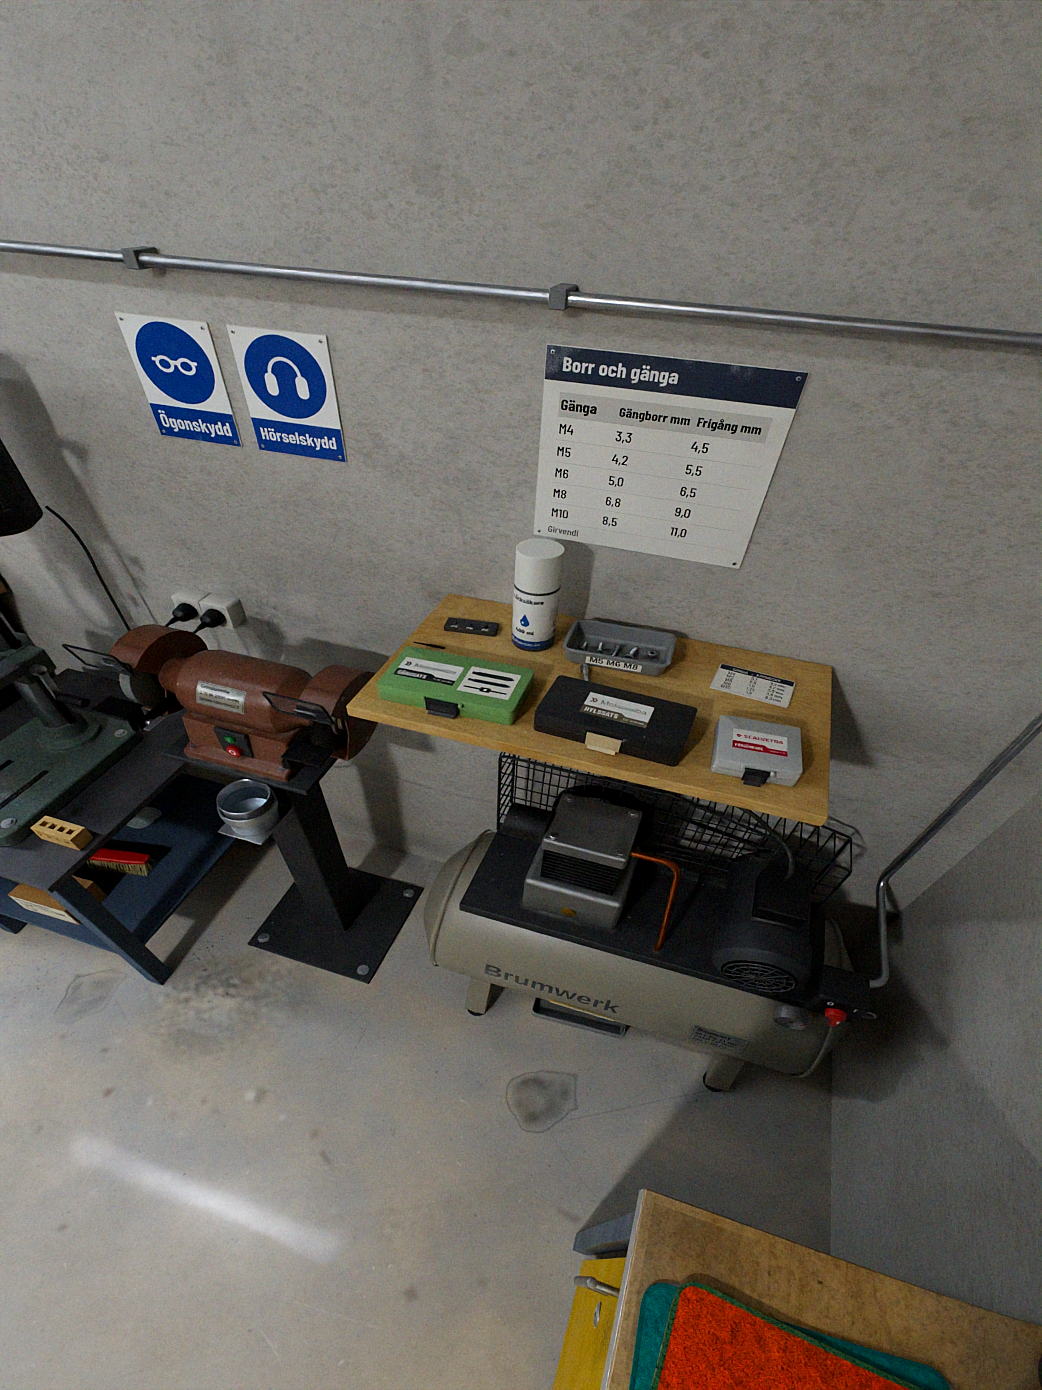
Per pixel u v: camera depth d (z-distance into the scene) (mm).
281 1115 1428
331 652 1378
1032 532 801
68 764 1381
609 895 1184
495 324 809
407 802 1749
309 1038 1553
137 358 991
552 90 638
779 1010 1144
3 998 1598
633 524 951
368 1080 1488
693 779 833
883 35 551
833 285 683
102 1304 1188
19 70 758
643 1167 1378
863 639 981
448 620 1072
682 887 1331
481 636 1057
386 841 1961
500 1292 1220
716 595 1001
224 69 702
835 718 1108
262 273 811
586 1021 1605
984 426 735
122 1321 1171
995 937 1083
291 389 953
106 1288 1205
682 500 902
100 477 1203
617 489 918
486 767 1519
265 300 871
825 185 629
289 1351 1151
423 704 911
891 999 1365
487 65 638
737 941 1100
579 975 1269
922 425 752
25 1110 1419
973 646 936
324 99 695
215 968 1676
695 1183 1360
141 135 772
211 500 1163
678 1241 636
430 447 960
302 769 1144
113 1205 1299
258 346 919
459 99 663
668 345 769
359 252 794
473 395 883
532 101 648
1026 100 554
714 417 810
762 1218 1319
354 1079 1488
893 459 787
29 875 1215
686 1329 584
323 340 885
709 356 765
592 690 901
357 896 1762
